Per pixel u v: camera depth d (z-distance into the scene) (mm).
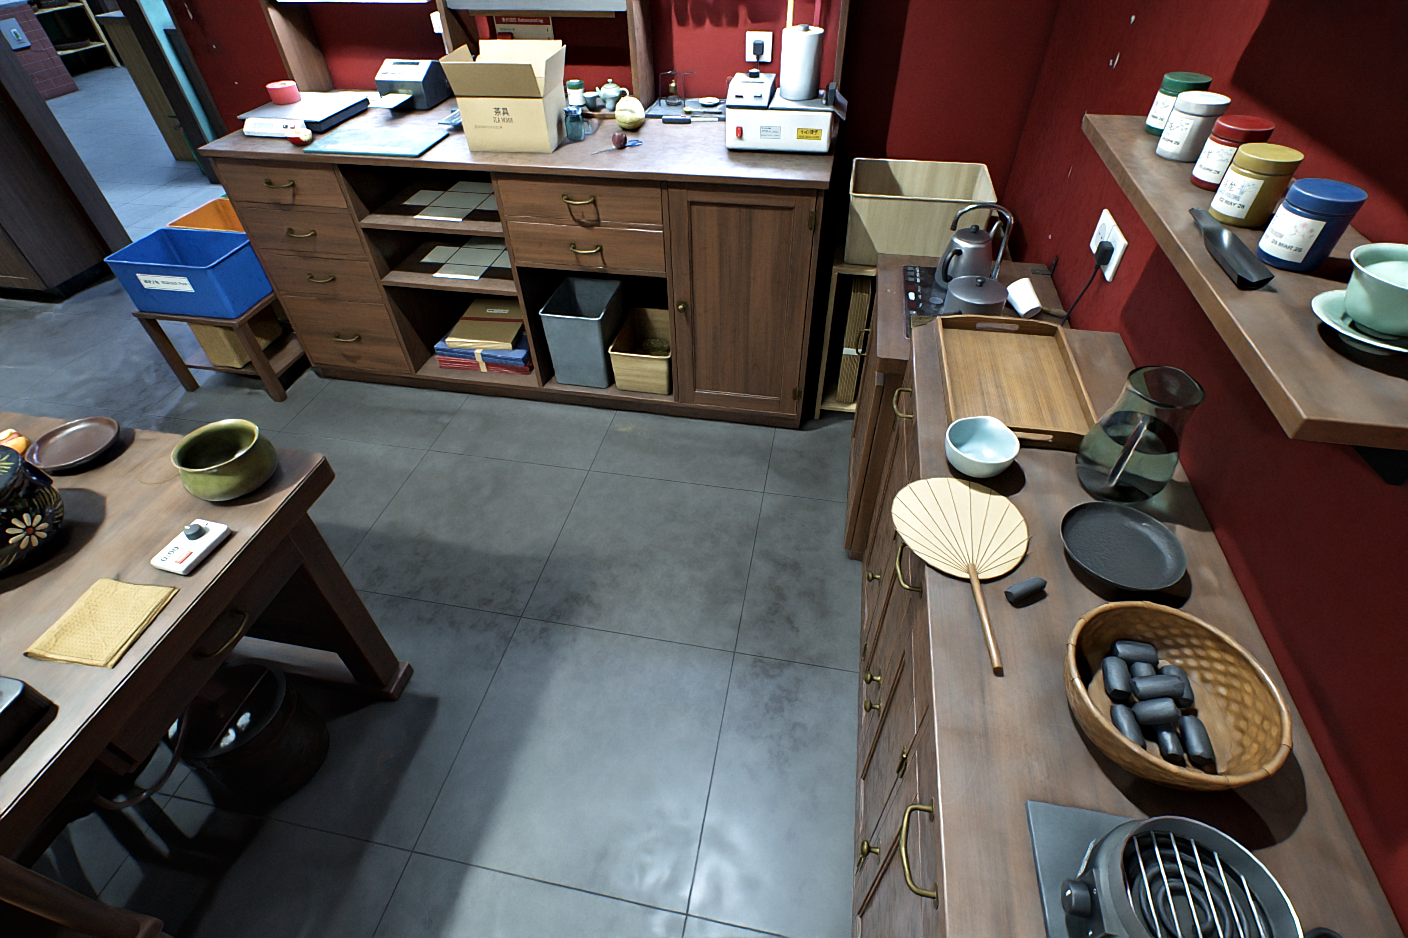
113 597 1045
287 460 1283
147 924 958
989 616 843
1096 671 781
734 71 2285
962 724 741
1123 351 1263
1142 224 1274
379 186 2255
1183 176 870
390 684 1674
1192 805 675
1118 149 948
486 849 1434
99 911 887
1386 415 512
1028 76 2130
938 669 791
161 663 1002
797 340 2150
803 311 2076
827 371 2577
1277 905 539
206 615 1070
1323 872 629
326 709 1676
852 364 2320
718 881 1381
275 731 1410
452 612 1881
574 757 1575
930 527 947
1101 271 1440
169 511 1190
